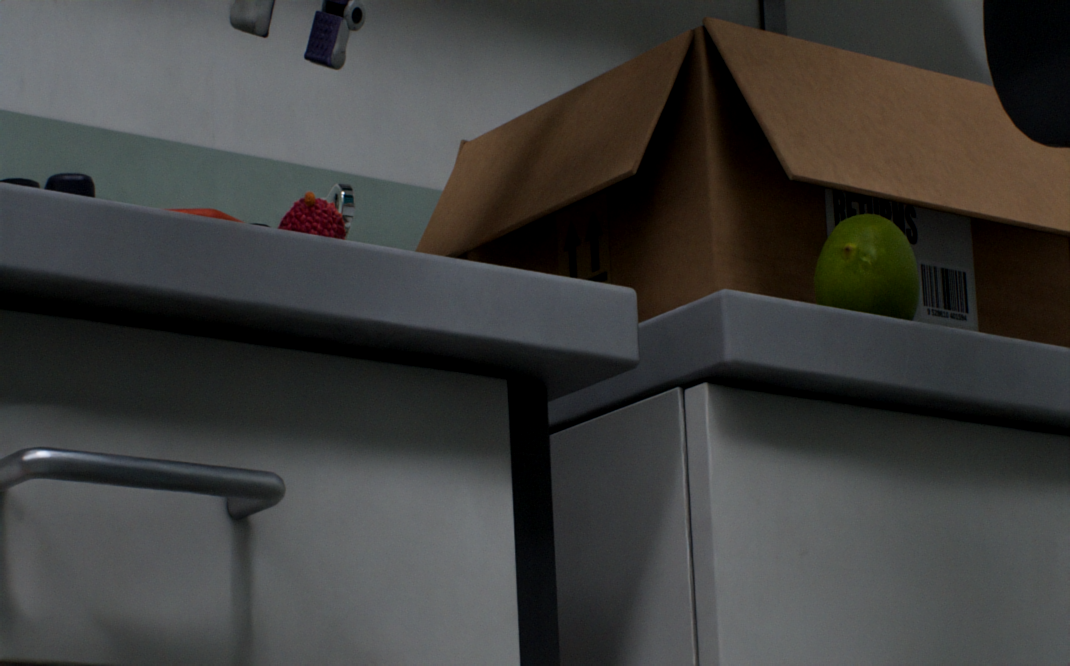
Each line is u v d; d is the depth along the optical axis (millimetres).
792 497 1617
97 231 1374
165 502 1408
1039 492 1740
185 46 2243
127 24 2214
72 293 1374
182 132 2228
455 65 2401
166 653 1395
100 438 1392
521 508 1559
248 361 1450
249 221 2251
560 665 1663
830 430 1643
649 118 1849
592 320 1550
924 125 1939
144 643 1389
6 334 1370
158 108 2219
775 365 1597
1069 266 2054
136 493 1399
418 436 1506
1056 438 1757
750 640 1581
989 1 1146
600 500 1648
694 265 1862
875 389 1644
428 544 1499
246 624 1425
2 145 2130
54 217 1361
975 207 1902
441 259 1496
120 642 1381
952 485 1696
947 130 1952
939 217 1980
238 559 1428
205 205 2229
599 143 1883
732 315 1584
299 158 2291
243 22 1757
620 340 1559
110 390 1400
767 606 1593
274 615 1435
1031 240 2033
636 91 1886
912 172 1887
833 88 1904
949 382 1678
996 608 1701
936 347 1676
